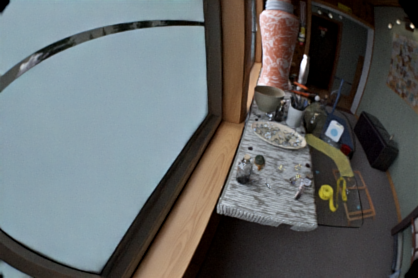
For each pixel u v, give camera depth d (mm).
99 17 132
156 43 273
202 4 379
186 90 456
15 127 70
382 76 1041
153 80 306
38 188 108
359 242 598
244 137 572
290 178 410
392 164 878
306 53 2009
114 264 246
